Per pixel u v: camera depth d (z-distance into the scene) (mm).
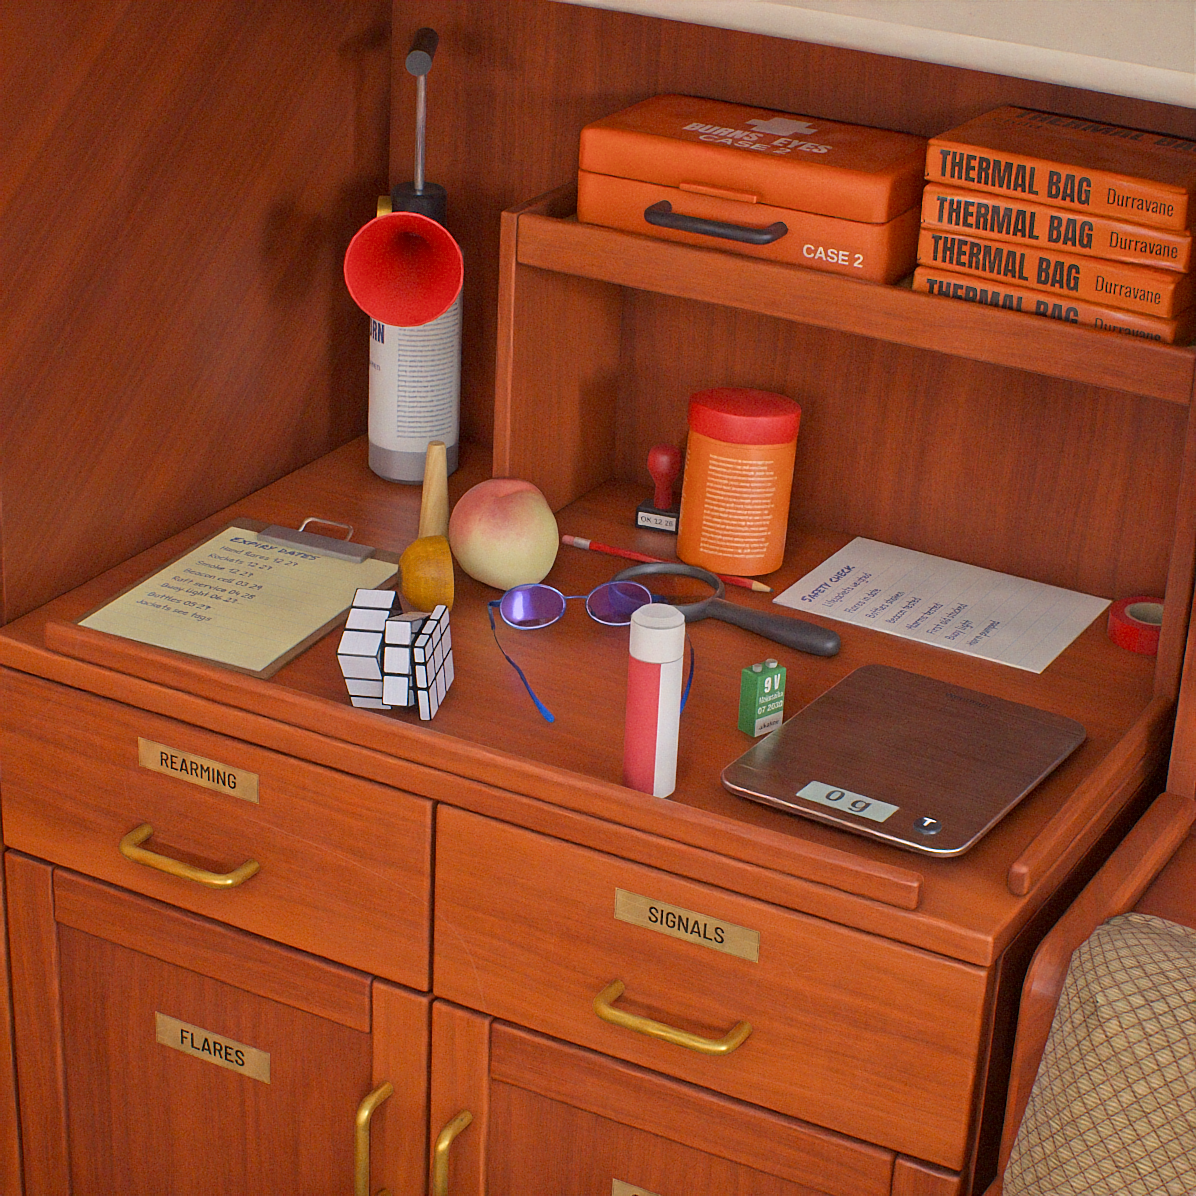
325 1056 1926
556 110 2166
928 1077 1677
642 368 2209
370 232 2030
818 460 2161
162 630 1942
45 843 1981
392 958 1855
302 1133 1964
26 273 1880
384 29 2203
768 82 2070
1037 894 1681
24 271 1877
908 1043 1675
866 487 2148
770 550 2071
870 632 2003
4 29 1796
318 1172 1970
